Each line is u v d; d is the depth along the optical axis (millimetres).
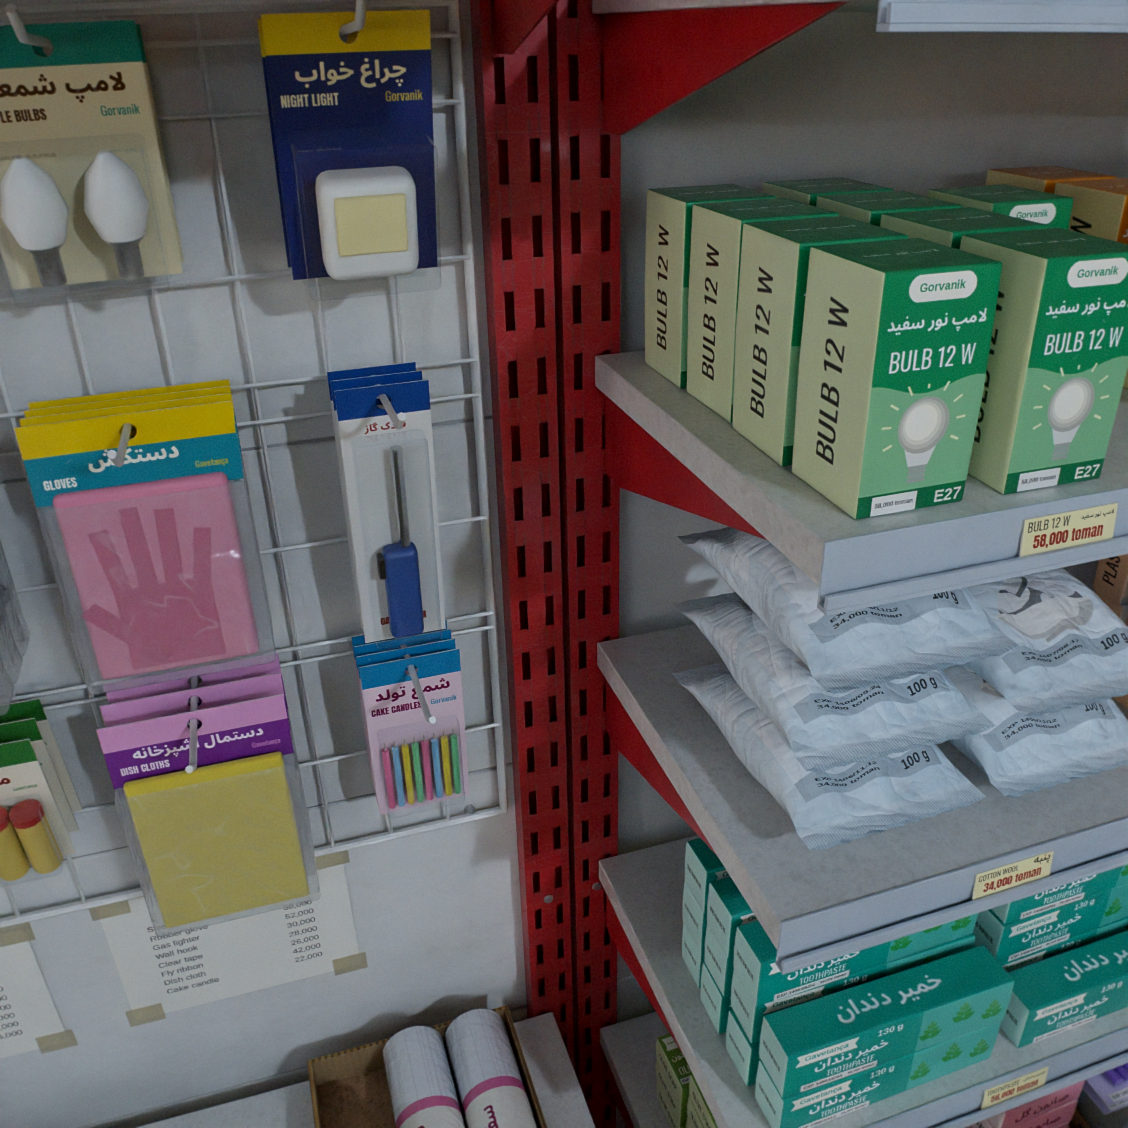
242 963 927
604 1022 1092
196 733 683
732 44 491
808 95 736
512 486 771
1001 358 497
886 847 638
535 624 833
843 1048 696
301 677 802
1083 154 832
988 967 741
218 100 619
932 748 664
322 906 927
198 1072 973
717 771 707
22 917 816
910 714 614
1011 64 775
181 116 601
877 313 445
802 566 493
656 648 848
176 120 616
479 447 760
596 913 1010
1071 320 477
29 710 715
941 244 489
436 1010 1039
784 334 523
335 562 782
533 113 656
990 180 741
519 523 787
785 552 508
